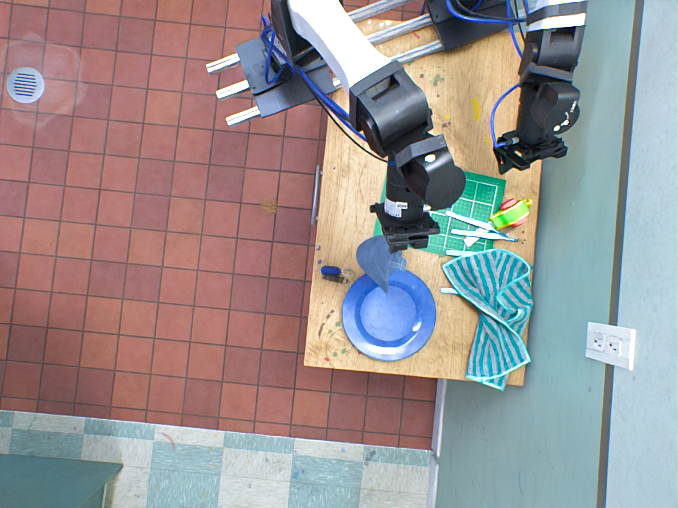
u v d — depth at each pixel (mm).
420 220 571
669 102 645
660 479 594
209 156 1732
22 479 1504
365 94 473
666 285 613
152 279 1711
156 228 1719
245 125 1738
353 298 954
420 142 465
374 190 982
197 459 1687
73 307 1704
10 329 1699
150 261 1714
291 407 1698
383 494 1689
